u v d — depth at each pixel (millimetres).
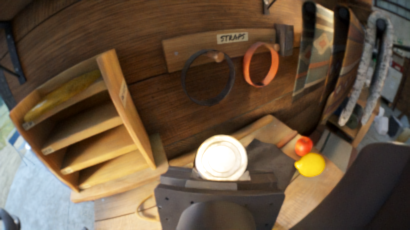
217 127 486
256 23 344
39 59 152
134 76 288
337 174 290
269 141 476
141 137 260
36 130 149
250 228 66
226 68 381
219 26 310
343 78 287
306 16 320
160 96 340
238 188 101
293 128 857
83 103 246
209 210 78
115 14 203
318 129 977
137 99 317
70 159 212
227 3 283
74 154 224
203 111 423
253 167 381
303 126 968
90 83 161
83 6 159
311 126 1125
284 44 368
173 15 255
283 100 604
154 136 374
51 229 570
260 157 398
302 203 267
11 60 95
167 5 238
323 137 879
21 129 106
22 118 113
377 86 160
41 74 169
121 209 316
